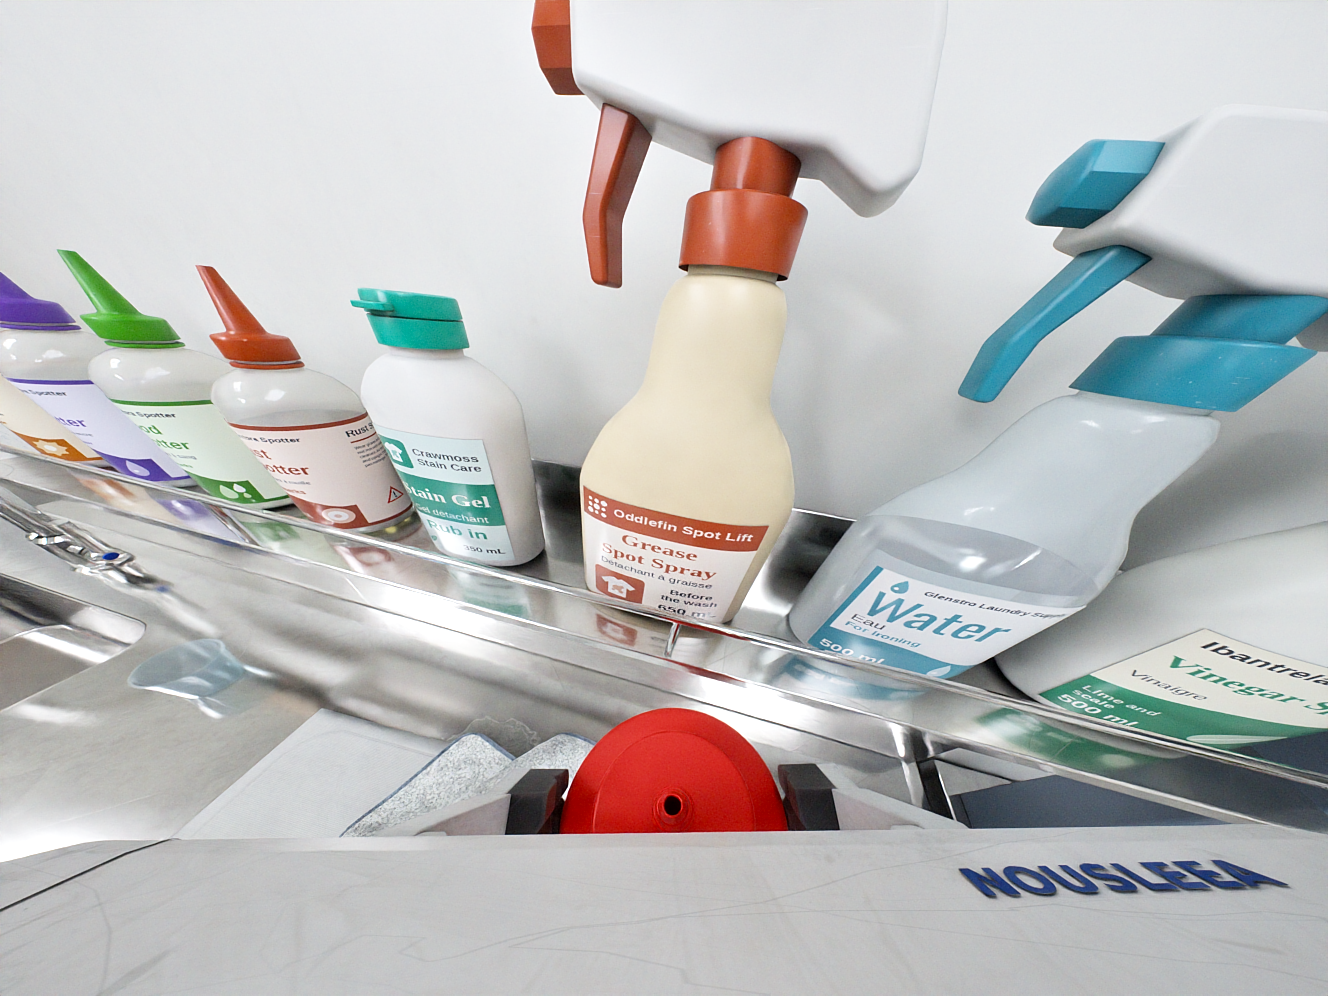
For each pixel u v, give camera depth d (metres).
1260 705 0.129
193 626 0.447
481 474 0.169
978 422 0.161
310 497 0.209
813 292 0.145
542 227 0.154
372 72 0.134
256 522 0.241
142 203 0.194
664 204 0.138
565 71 0.083
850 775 0.371
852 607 0.156
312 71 0.138
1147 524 0.172
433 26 0.122
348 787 0.320
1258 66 0.090
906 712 0.165
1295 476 0.145
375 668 0.422
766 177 0.082
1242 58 0.090
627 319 0.170
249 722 0.359
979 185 0.115
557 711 0.399
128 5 0.139
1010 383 0.148
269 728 0.356
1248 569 0.121
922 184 0.118
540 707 0.401
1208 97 0.095
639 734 0.099
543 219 0.152
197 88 0.152
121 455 0.240
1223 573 0.124
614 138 0.087
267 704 0.375
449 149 0.144
